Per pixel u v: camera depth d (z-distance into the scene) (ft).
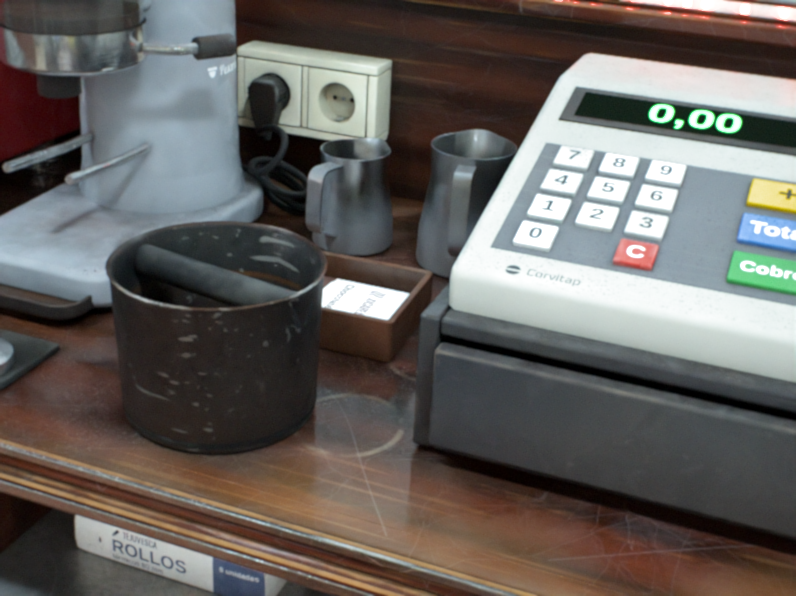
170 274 2.438
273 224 3.551
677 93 2.766
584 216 2.359
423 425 2.378
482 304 2.272
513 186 2.483
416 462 2.370
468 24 3.501
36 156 3.002
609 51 3.370
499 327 2.236
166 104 3.129
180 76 3.112
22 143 3.531
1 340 2.653
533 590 2.016
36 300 2.893
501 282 2.239
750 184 2.440
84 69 2.765
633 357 2.147
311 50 3.674
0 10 2.768
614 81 2.834
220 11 3.138
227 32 3.195
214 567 2.680
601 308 2.177
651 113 2.685
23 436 2.388
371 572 2.112
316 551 2.145
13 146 3.493
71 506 2.326
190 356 2.241
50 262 2.893
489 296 2.259
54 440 2.379
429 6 3.525
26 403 2.509
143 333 2.259
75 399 2.534
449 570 2.060
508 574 2.052
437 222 3.188
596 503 2.266
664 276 2.207
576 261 2.259
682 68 3.000
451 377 2.245
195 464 2.324
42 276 2.891
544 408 2.193
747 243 2.271
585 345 2.183
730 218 2.346
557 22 3.394
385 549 2.104
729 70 3.261
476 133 3.330
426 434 2.384
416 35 3.579
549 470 2.244
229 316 2.204
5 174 3.851
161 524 2.259
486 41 3.500
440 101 3.635
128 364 2.342
